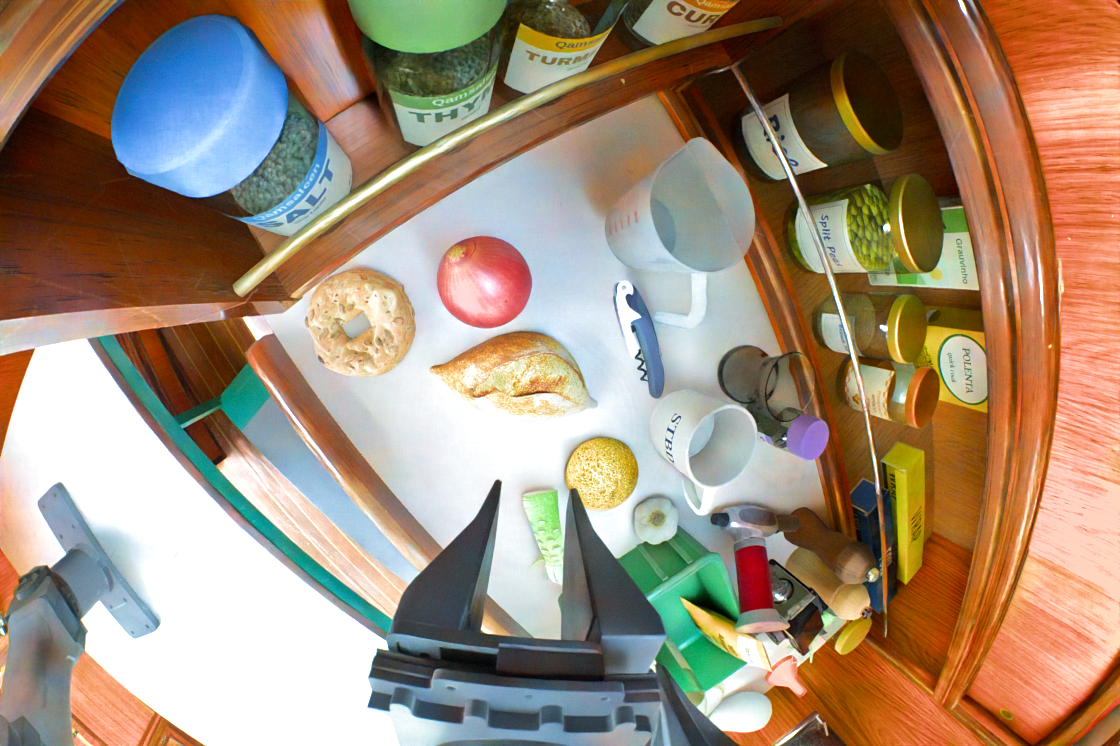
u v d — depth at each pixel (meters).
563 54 0.115
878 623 0.563
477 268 0.266
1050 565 0.171
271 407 0.893
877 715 0.420
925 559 0.592
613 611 0.112
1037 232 0.107
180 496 0.273
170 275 0.077
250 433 0.890
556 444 0.384
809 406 0.407
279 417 0.903
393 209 0.157
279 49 0.085
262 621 0.312
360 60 0.118
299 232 0.112
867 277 0.428
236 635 0.307
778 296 0.360
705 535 0.452
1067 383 0.131
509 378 0.310
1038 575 0.186
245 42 0.052
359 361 0.302
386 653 0.092
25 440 0.207
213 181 0.067
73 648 0.145
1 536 0.195
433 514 0.369
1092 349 0.106
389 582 1.319
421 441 0.354
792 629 0.382
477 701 0.085
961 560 0.527
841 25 0.305
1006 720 0.222
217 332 1.029
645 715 0.092
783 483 0.469
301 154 0.109
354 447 0.339
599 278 0.363
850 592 0.393
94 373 0.231
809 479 0.481
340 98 0.134
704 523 0.448
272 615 0.313
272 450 0.912
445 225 0.323
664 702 0.228
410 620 0.098
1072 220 0.093
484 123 0.119
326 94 0.125
